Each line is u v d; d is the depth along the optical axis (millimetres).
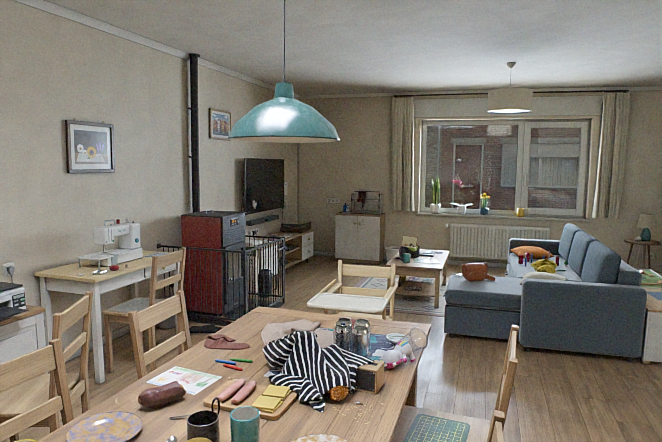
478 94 6868
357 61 5171
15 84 3085
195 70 4878
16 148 3118
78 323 3685
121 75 4014
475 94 6878
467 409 2946
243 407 1275
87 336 2295
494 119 7065
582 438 2612
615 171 6390
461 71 5630
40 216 3321
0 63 2974
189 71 4942
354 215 7299
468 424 1914
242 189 6158
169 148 4689
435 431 1862
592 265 3989
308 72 5819
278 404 1447
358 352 1855
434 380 3353
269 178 6664
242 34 4117
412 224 7470
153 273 3207
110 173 3951
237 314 4789
